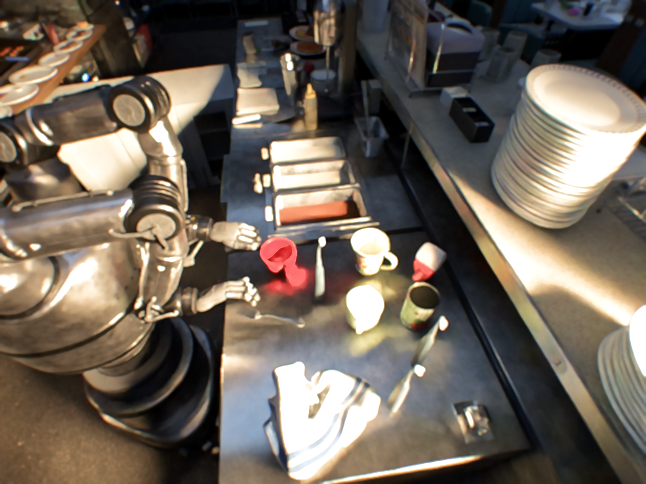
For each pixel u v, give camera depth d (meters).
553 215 0.765
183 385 1.185
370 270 0.948
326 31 1.316
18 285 0.598
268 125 1.566
